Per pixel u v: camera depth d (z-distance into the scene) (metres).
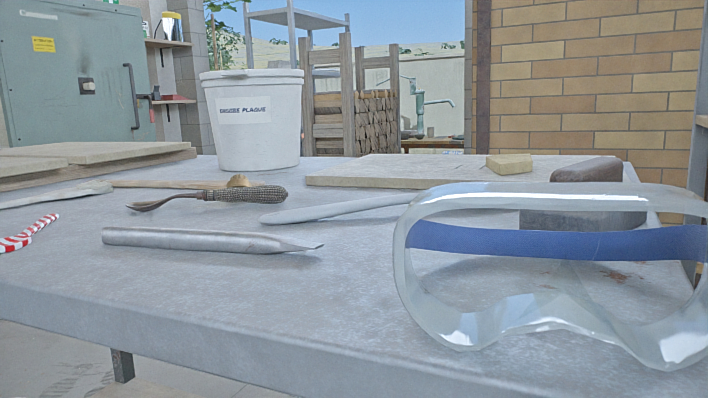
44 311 0.339
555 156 0.763
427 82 7.308
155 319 0.290
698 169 0.907
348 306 0.282
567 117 1.887
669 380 0.199
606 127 1.836
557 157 0.751
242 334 0.262
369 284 0.314
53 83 2.485
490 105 2.001
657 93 1.746
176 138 4.533
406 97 7.493
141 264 0.373
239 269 0.353
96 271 0.362
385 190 0.626
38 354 2.014
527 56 1.905
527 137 1.964
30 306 0.345
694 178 0.912
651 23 1.712
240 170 0.843
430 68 7.247
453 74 7.120
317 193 0.625
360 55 3.568
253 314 0.277
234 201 0.558
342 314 0.272
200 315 0.279
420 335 0.244
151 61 4.233
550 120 1.915
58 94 2.511
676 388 0.193
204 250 0.397
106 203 0.619
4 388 1.777
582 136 1.877
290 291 0.308
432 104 7.341
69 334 0.331
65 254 0.407
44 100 2.448
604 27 1.775
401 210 0.513
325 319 0.267
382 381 0.229
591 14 1.785
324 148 3.025
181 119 4.544
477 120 2.006
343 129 2.880
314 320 0.266
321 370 0.243
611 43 1.776
